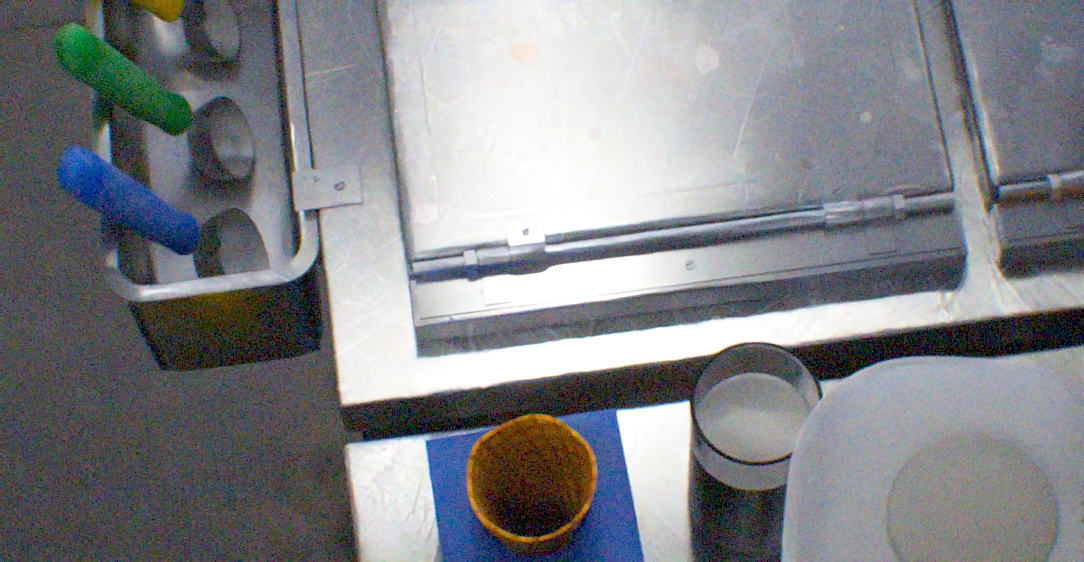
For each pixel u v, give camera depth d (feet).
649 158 5.162
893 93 5.197
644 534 4.979
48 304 8.426
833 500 3.883
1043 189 5.095
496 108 5.216
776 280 5.085
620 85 5.225
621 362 5.112
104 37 5.450
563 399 5.194
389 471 5.045
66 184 5.106
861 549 3.837
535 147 5.180
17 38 8.801
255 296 5.307
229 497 8.157
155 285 5.227
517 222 5.121
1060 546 3.822
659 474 5.023
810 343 5.115
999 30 5.243
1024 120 5.165
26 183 8.593
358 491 5.032
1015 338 5.209
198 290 5.220
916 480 3.805
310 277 5.343
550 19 5.287
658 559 4.959
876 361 5.221
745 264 5.088
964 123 5.279
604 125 5.193
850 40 5.245
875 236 5.094
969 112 5.236
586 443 4.552
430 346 5.139
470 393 5.116
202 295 5.223
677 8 5.286
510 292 5.078
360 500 5.025
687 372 5.154
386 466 5.049
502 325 5.111
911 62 5.222
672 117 5.194
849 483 3.883
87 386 8.314
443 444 4.688
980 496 3.789
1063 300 5.126
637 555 4.597
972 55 5.224
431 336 5.116
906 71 5.215
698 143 5.171
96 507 8.159
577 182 5.148
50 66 8.755
